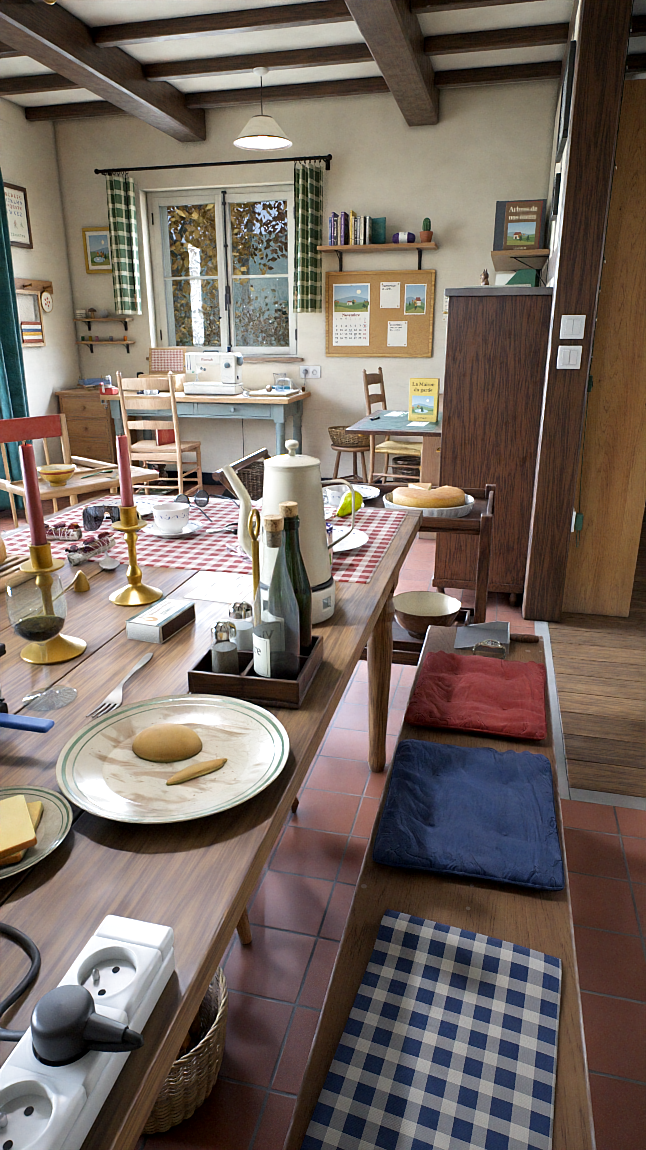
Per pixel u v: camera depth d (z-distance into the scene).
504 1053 0.787
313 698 0.941
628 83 2.552
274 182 5.041
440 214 4.841
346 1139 0.704
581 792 1.972
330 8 3.360
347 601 1.274
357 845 1.774
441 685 1.546
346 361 5.306
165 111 4.447
